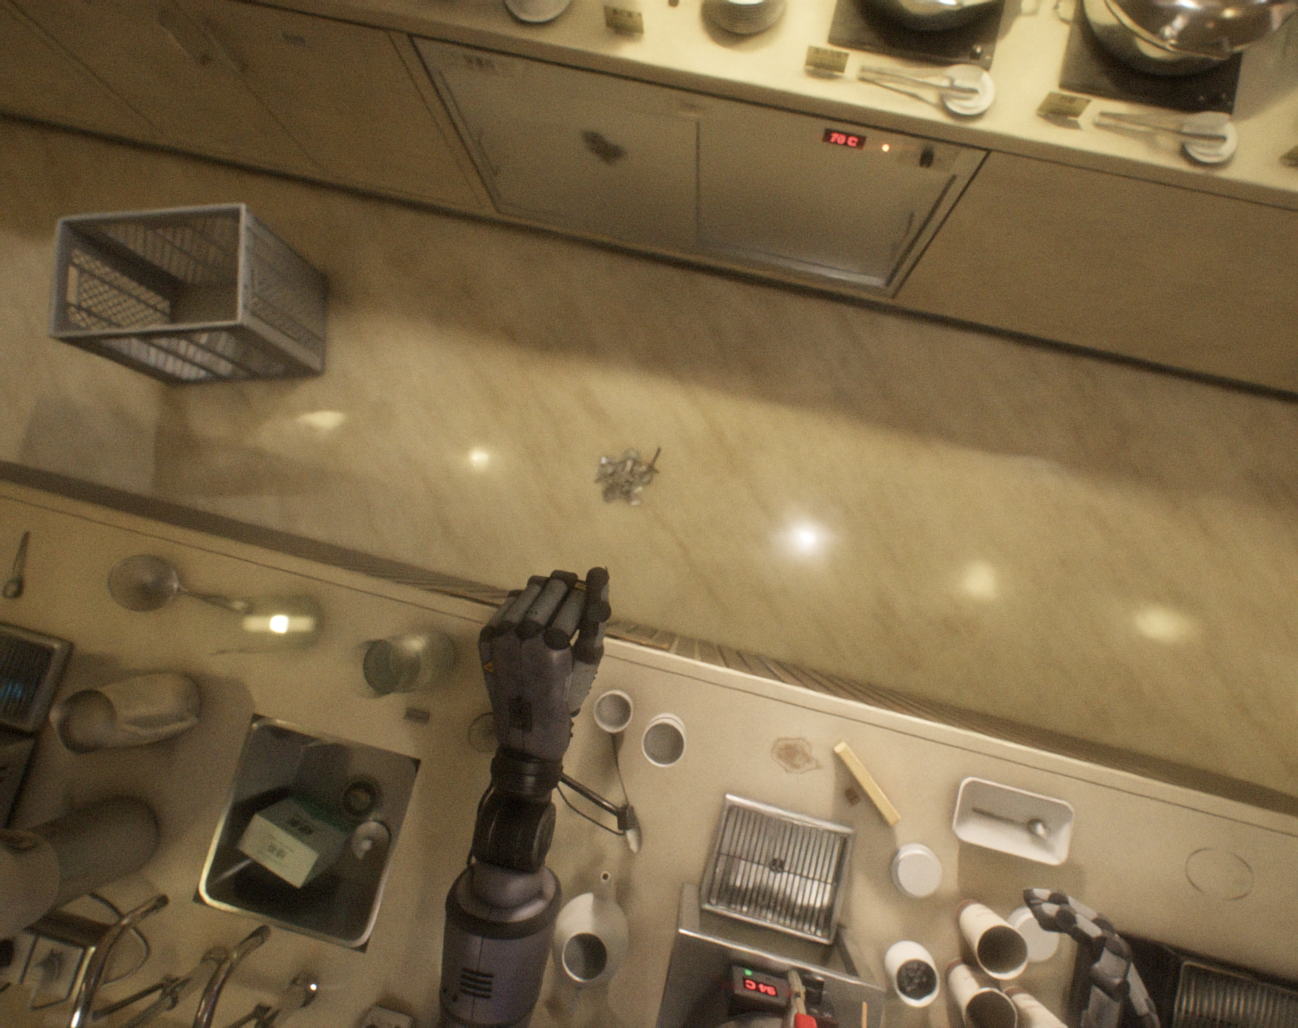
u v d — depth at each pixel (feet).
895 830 3.455
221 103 6.036
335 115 5.775
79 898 3.564
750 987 2.709
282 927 3.504
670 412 6.841
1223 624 6.361
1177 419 6.636
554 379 6.935
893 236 5.624
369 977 3.457
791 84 4.253
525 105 5.057
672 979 2.885
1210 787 4.188
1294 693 6.255
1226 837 3.391
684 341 6.936
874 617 6.492
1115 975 2.294
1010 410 6.711
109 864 3.293
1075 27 4.166
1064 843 3.361
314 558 4.280
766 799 3.499
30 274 7.320
